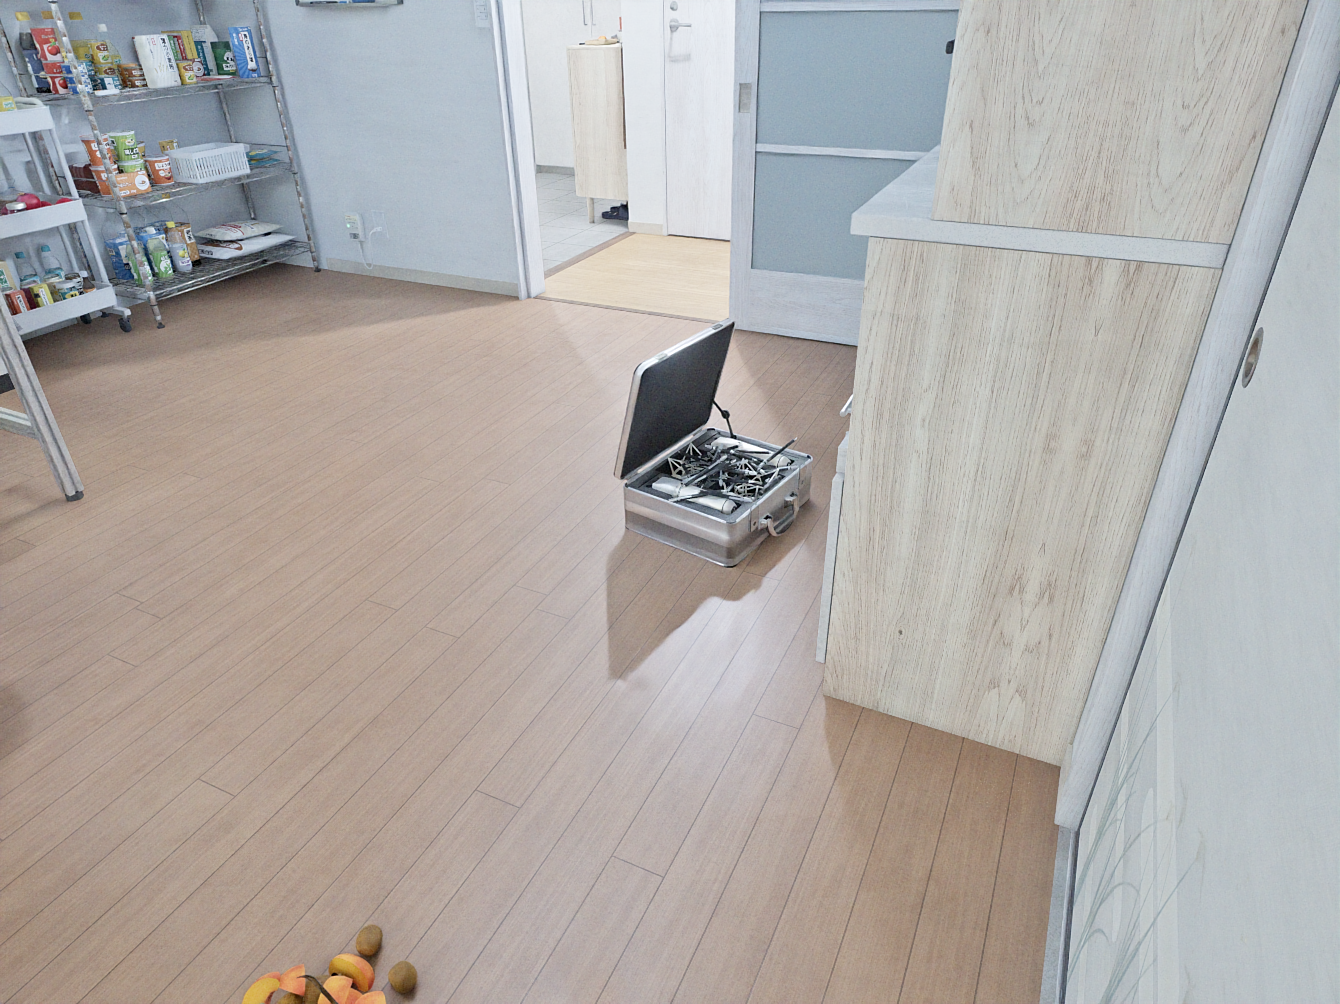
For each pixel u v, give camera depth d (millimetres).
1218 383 982
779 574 1983
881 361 1281
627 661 1739
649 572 2001
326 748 1556
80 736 1594
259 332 3471
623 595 1927
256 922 1267
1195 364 1088
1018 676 1437
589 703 1640
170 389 2988
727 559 1997
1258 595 679
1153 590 1131
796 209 3062
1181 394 1124
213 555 2098
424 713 1626
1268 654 619
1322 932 432
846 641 1561
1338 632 501
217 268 3785
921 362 1256
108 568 2060
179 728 1606
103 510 2293
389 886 1314
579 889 1303
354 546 2120
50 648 1811
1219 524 873
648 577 1984
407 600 1928
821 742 1544
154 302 3485
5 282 3227
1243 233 911
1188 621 912
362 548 2111
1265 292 906
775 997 1158
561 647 1780
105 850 1380
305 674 1726
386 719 1615
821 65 2804
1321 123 832
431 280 3974
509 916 1267
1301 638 560
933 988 1164
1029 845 1352
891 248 1197
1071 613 1340
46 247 3355
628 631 1820
